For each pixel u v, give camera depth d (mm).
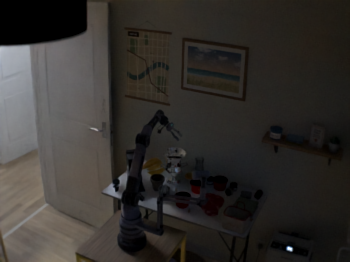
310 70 2677
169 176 3250
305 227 3082
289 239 2973
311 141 2743
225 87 2997
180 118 3285
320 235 3040
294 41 2663
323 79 2653
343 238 2951
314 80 2687
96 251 2665
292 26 2634
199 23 2942
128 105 3477
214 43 2921
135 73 3335
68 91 3540
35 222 3960
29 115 5196
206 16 2899
